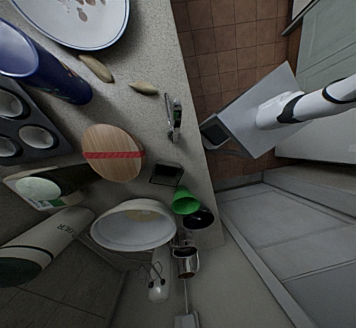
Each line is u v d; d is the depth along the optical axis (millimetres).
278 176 1282
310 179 1057
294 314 336
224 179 1453
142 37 203
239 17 816
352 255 598
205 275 483
